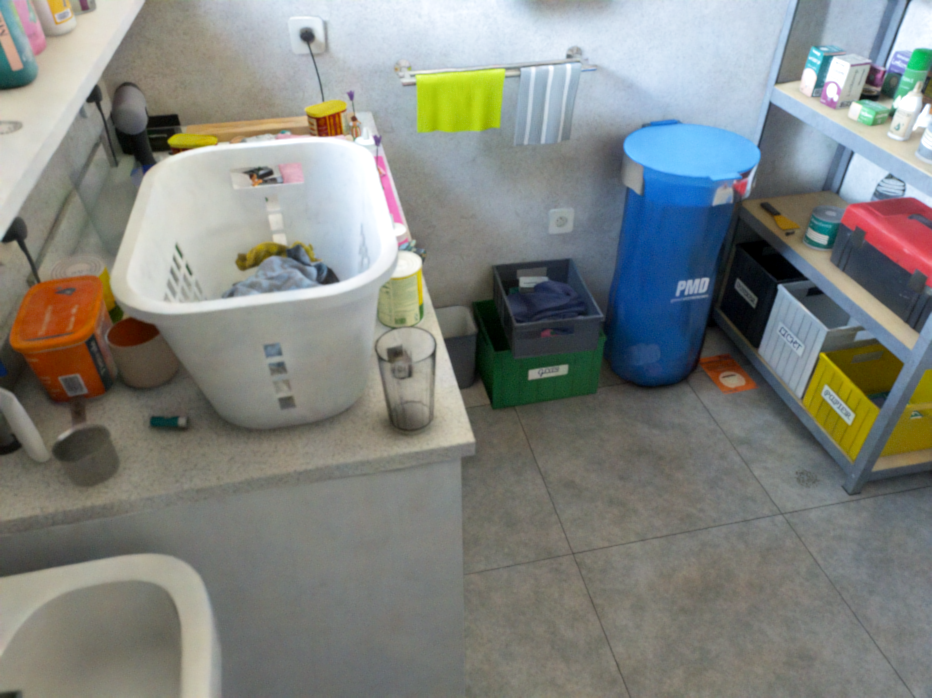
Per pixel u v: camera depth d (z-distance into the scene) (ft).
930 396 6.730
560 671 5.200
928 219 5.840
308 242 3.838
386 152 6.431
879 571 5.843
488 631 5.451
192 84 5.732
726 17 6.335
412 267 3.494
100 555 2.939
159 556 2.677
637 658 5.273
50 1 3.494
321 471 2.912
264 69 5.776
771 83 6.726
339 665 3.887
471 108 5.890
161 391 3.271
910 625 5.470
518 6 5.894
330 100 5.578
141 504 2.809
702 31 6.367
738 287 7.822
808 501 6.416
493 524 6.246
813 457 6.836
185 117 5.878
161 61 5.582
